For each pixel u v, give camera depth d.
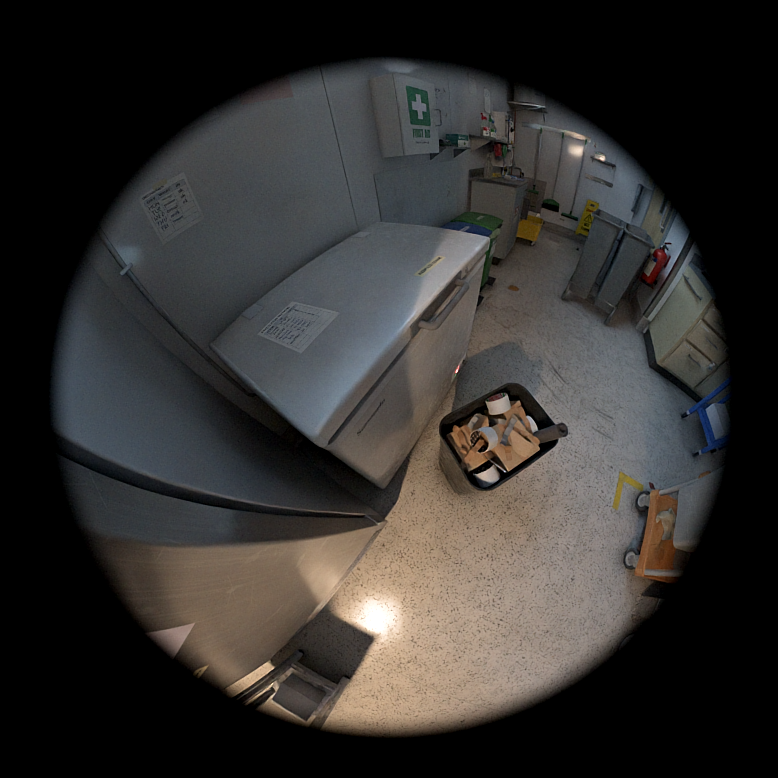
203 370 0.656
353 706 0.471
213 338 0.643
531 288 1.811
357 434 0.516
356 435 0.514
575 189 1.826
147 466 0.104
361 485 1.133
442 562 0.886
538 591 0.719
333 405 0.394
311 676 0.516
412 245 0.697
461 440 0.724
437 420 1.268
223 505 0.173
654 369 1.168
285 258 0.728
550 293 1.753
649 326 1.270
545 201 2.250
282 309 0.589
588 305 1.629
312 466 0.928
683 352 0.830
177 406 0.249
